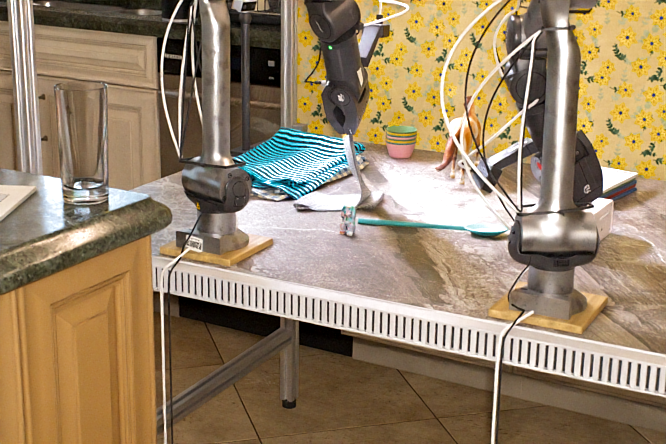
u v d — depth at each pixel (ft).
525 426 9.534
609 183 7.455
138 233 4.758
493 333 5.330
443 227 6.763
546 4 5.159
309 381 10.303
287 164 7.826
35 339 4.490
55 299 4.533
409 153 8.491
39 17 11.195
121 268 4.868
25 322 4.398
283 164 7.799
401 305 5.636
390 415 9.685
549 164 5.337
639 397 9.231
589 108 8.100
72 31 11.180
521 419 9.655
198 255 6.182
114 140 11.243
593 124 8.115
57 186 5.079
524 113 5.254
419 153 8.649
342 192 7.564
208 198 6.227
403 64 8.667
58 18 11.082
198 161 6.254
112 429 4.990
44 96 11.545
